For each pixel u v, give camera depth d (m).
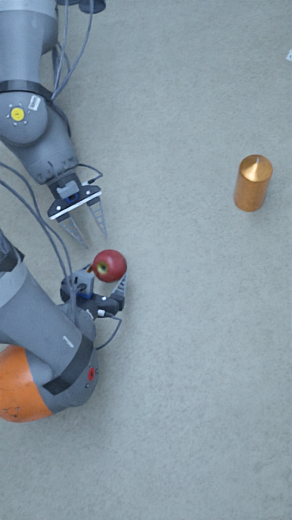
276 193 1.105
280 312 0.995
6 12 0.830
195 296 1.019
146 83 1.255
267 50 1.274
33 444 0.922
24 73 0.821
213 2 1.355
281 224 1.073
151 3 1.368
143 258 1.061
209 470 0.886
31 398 0.694
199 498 0.869
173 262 1.053
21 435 0.930
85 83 1.267
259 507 0.858
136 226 1.093
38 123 0.839
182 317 1.003
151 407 0.936
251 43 1.287
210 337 0.983
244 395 0.935
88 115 1.225
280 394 0.931
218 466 0.888
